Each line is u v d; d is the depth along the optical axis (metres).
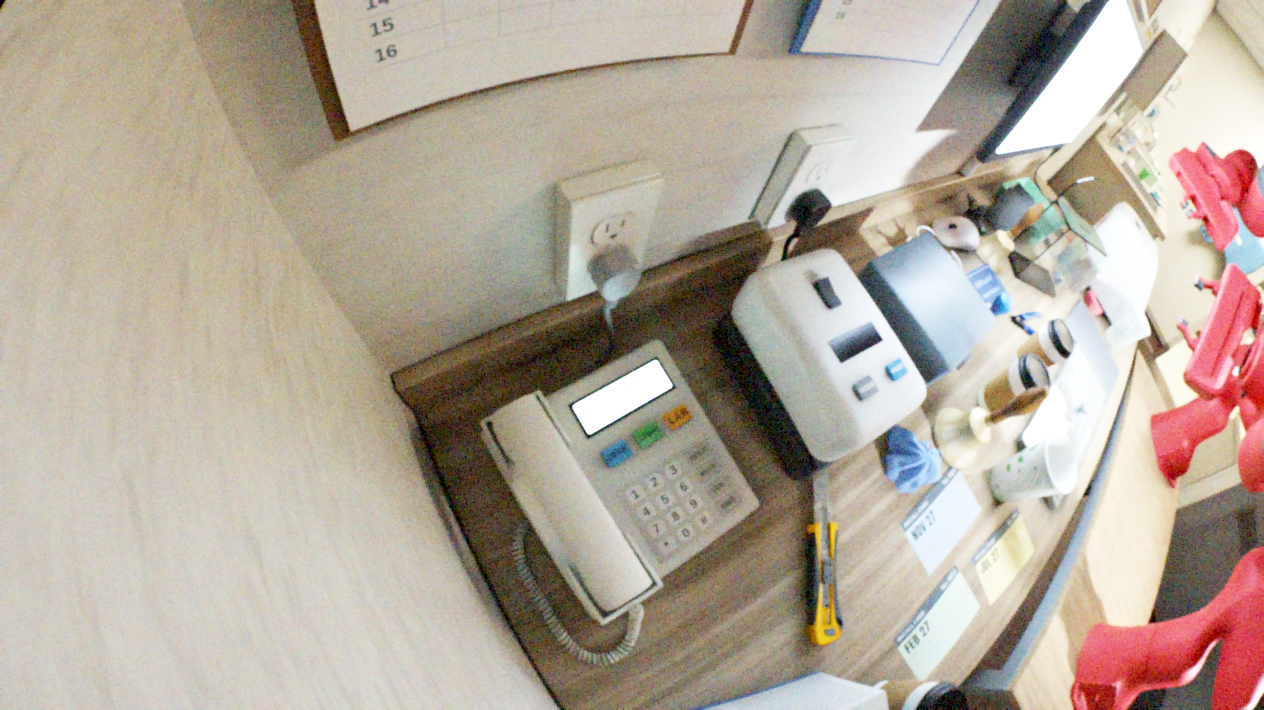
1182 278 1.727
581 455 0.382
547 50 0.180
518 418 0.327
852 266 0.594
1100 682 0.335
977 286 0.617
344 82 0.137
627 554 0.298
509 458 0.342
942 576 0.427
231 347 0.103
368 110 0.156
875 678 0.369
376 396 0.286
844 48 0.266
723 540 0.413
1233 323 0.242
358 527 0.156
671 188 0.357
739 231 0.486
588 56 0.195
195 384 0.077
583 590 0.312
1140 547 0.511
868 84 0.343
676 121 0.289
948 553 0.440
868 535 0.436
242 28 0.093
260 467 0.098
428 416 0.412
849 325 0.383
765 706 0.308
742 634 0.376
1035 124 0.372
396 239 0.249
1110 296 0.705
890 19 0.251
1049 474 0.384
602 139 0.272
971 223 0.659
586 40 0.185
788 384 0.394
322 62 0.124
